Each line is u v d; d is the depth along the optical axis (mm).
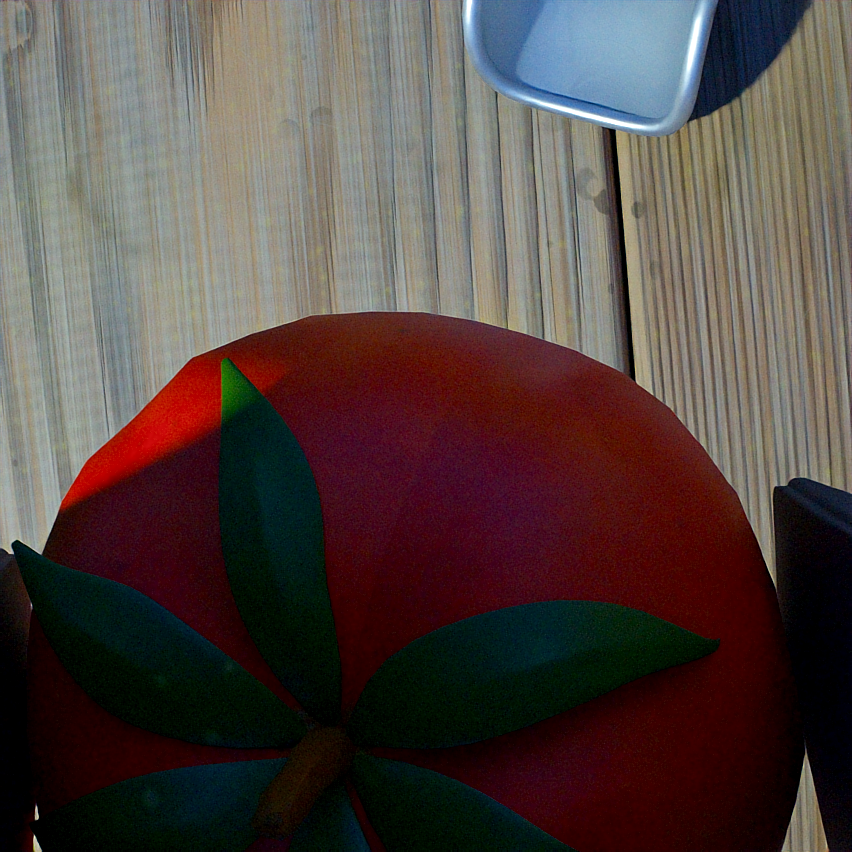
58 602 100
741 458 298
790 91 287
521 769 93
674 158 295
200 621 98
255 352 106
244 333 322
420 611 95
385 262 312
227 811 97
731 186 293
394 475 97
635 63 292
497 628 92
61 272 331
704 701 95
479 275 308
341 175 312
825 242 289
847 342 290
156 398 110
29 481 340
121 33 321
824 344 292
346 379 101
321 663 96
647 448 100
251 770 98
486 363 104
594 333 303
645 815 93
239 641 98
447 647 92
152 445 105
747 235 293
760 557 108
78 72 325
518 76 297
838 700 103
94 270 329
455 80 304
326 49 310
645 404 106
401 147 309
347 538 96
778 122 289
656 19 289
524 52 296
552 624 91
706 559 97
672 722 94
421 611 95
